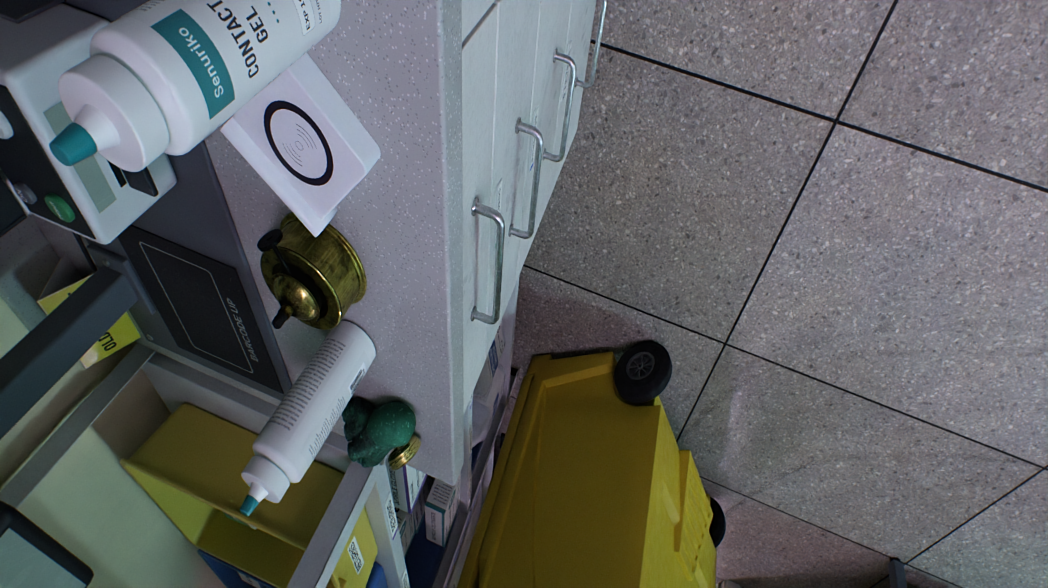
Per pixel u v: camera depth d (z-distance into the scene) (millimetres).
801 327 1505
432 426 635
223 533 990
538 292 1774
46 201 414
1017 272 1214
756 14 1076
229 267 556
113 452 871
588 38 1084
